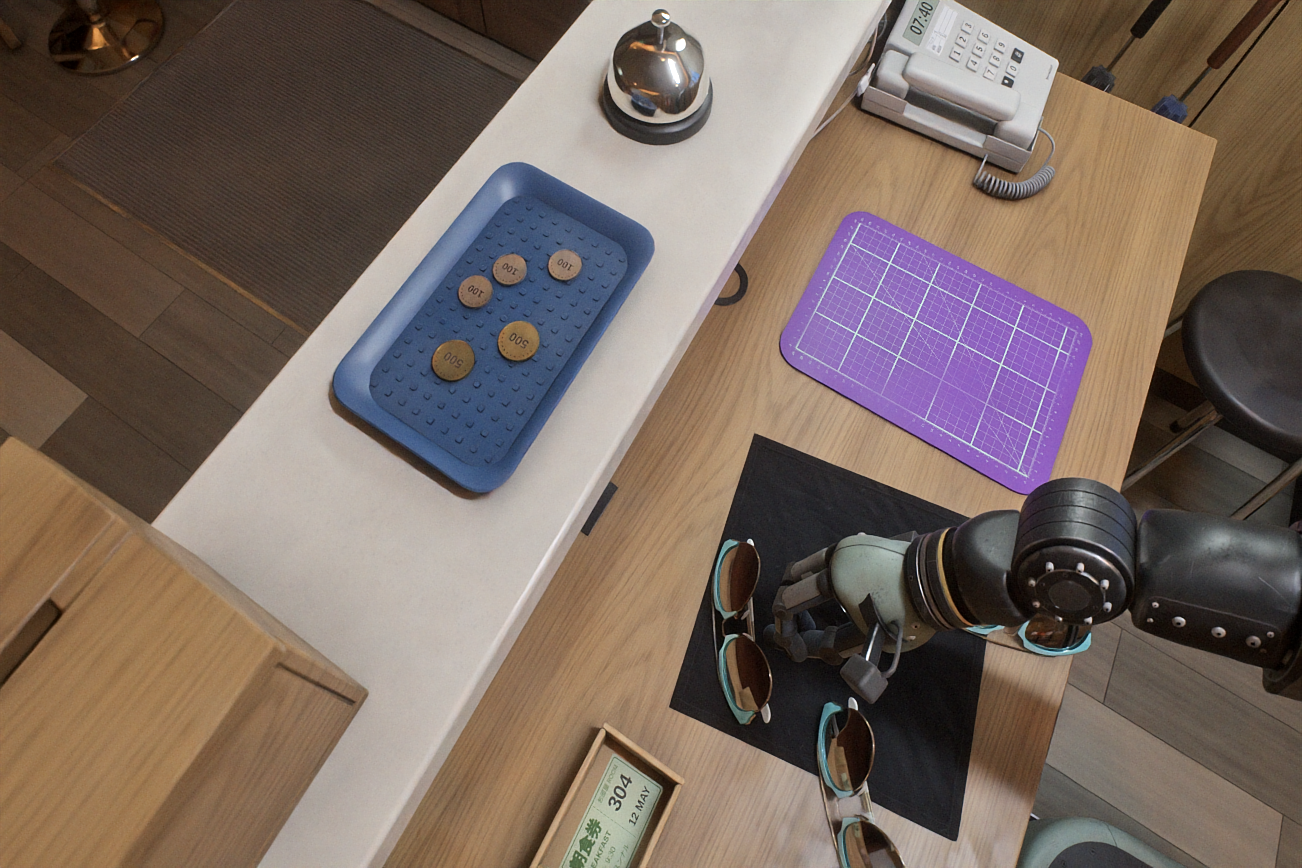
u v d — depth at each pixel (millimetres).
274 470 416
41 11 2090
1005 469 708
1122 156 879
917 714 618
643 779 591
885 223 829
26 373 1617
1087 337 771
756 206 499
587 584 660
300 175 1858
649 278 473
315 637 379
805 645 586
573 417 432
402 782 352
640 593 658
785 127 529
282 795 328
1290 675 355
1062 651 637
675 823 583
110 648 247
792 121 531
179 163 1868
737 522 685
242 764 286
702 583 662
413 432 420
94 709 239
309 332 1670
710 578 663
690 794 592
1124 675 1389
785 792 594
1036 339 769
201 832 280
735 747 607
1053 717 620
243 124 1926
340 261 1752
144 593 255
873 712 619
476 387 435
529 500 411
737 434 723
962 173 865
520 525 405
